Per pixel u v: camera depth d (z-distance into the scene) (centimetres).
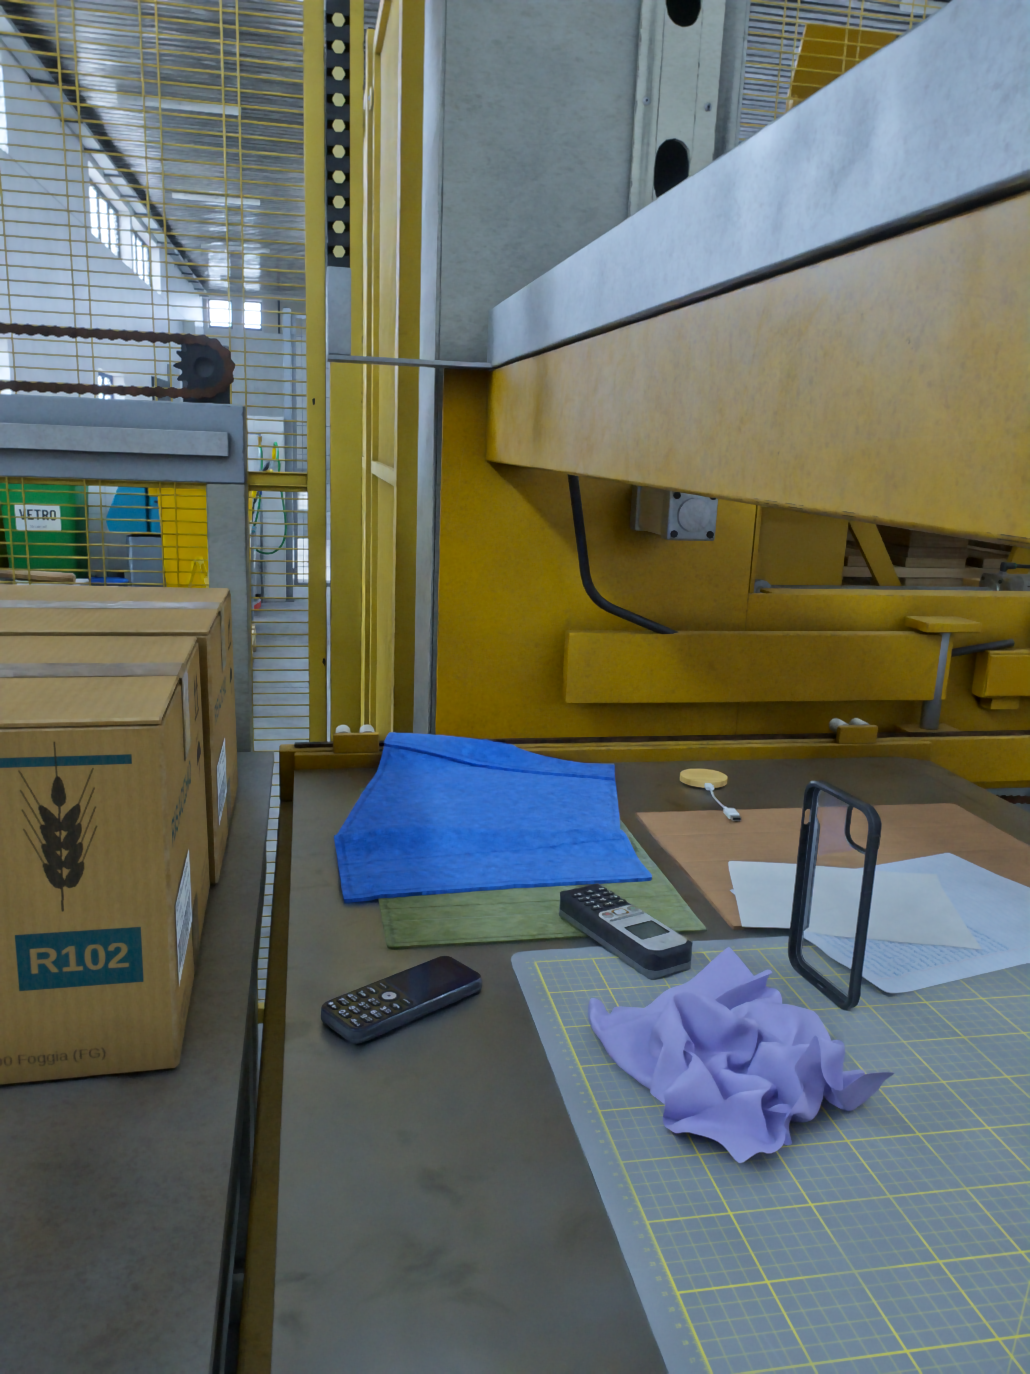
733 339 59.8
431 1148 64.6
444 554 145.2
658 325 72.5
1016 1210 61.1
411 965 86.7
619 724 156.1
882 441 44.4
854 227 45.6
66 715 64.9
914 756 152.8
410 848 108.5
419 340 169.2
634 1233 58.0
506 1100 69.5
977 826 123.5
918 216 41.2
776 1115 66.8
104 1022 68.9
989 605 163.4
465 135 135.3
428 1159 63.6
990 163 36.7
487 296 140.4
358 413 162.9
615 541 149.4
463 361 141.8
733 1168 63.6
